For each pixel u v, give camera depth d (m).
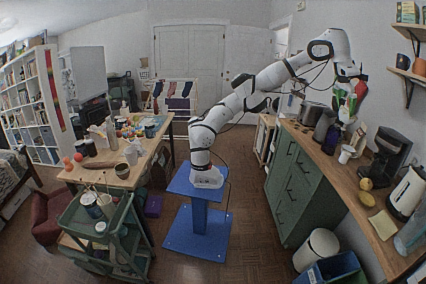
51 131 1.703
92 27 3.187
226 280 1.016
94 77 2.657
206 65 3.101
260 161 2.183
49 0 1.143
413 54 0.354
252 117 3.493
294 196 1.094
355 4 0.657
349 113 0.518
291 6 1.660
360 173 0.636
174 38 2.810
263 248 1.240
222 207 1.646
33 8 1.079
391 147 0.460
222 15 2.547
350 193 0.564
